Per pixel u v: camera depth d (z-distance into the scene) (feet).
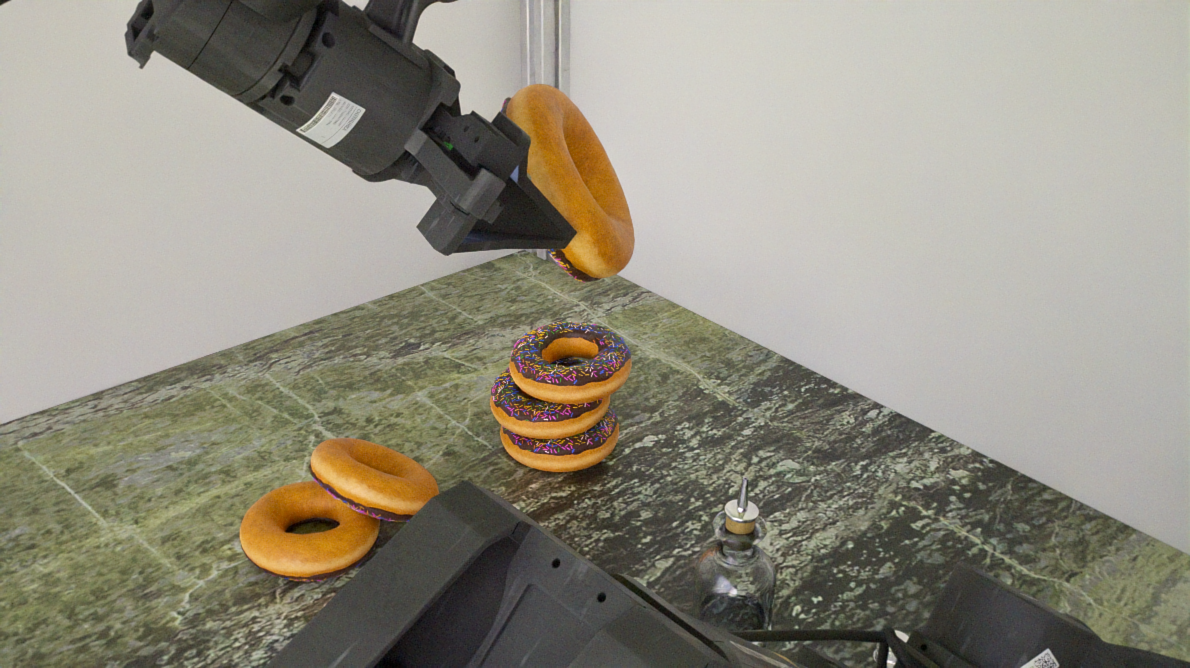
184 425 3.426
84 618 2.700
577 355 3.314
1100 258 2.883
